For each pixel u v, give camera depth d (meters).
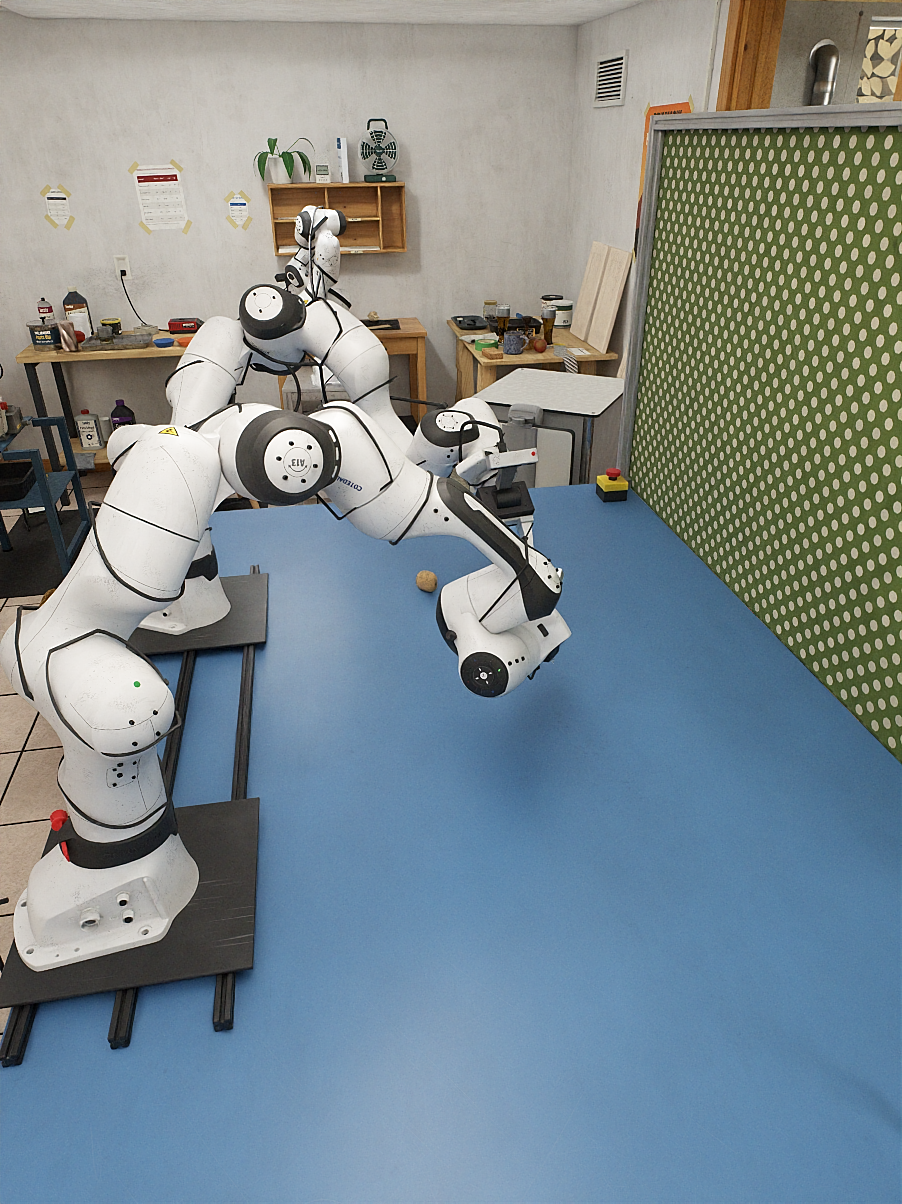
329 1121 0.846
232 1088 0.876
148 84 3.736
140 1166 0.810
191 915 1.039
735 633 1.667
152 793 0.972
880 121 1.189
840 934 1.040
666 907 1.078
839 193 1.338
